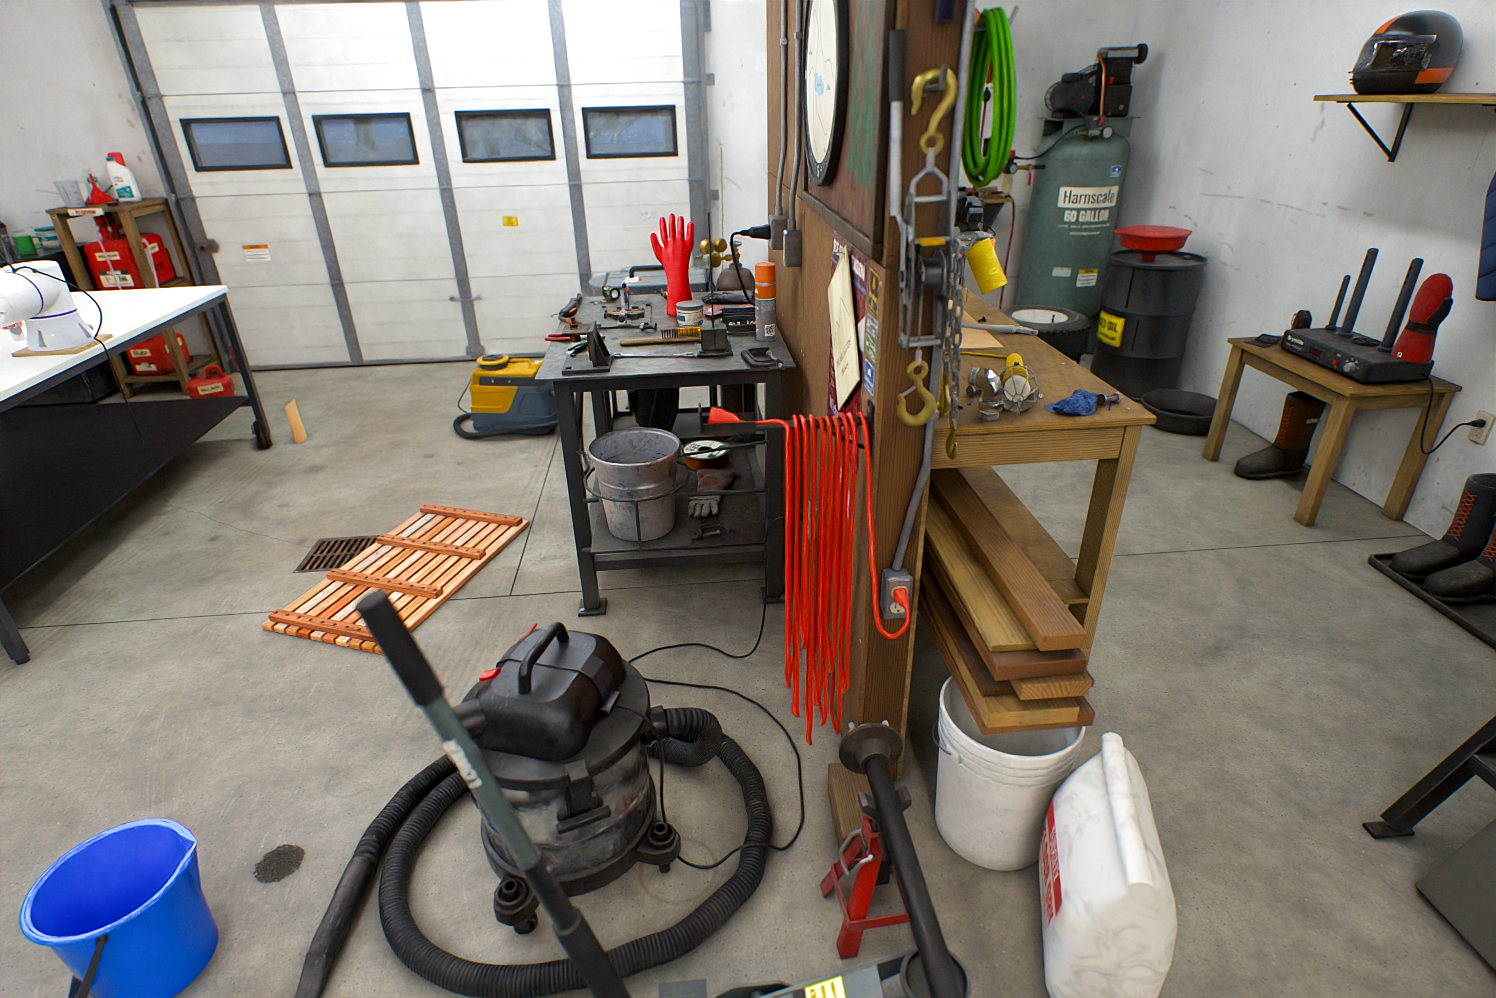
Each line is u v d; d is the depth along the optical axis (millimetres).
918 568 1728
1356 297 3059
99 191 4467
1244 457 3504
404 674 892
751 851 1785
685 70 4587
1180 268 3978
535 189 4817
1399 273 3085
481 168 4739
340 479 3701
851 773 1938
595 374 2310
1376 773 2011
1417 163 2983
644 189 4868
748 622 2640
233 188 4679
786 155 2538
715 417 1546
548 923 1704
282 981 1606
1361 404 2891
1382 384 2897
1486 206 2563
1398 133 3044
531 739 1515
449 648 2555
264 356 5142
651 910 1725
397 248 4907
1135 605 2671
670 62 4566
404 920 1658
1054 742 1839
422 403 4581
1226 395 3504
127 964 1494
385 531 3250
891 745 1644
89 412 3919
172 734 2239
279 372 5163
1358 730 2143
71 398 4592
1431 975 1561
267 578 2954
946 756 1760
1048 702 1588
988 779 1664
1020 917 1690
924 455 1587
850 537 1656
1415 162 2991
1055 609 1610
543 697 1535
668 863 1783
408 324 5124
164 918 1520
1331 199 3382
